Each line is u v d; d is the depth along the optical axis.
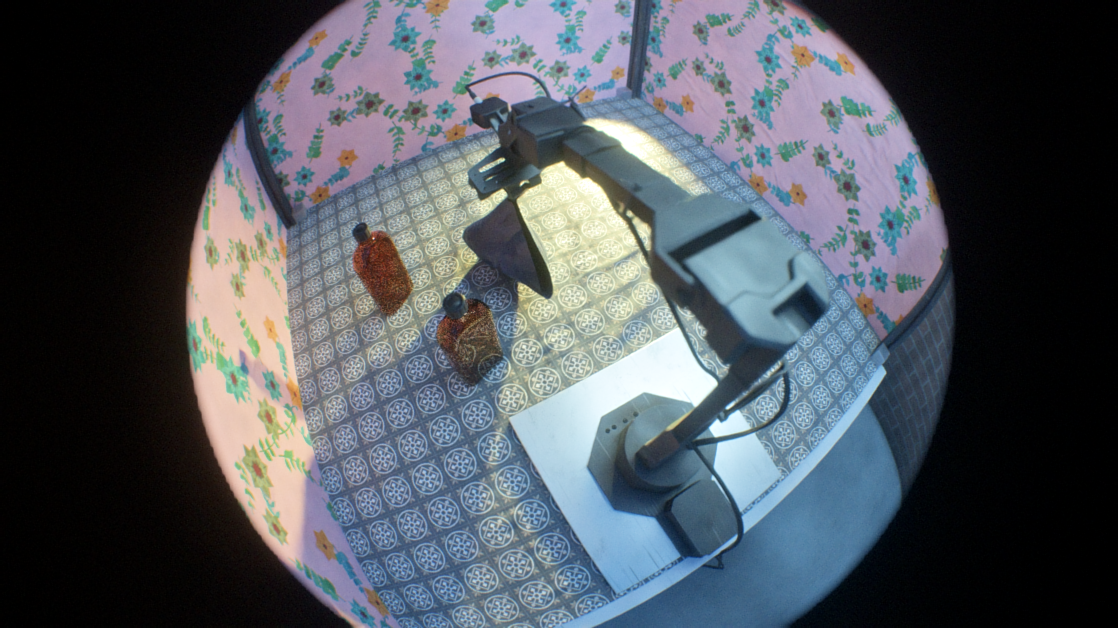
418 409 0.635
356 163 0.904
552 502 0.563
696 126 1.042
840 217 0.727
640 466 0.509
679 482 0.495
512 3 0.744
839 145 0.629
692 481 0.562
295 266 0.796
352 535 0.498
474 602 0.461
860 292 0.749
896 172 0.498
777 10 0.516
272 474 0.376
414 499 0.551
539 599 0.472
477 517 0.544
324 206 0.907
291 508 0.375
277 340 0.614
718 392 0.308
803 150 0.740
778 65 0.654
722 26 0.718
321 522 0.444
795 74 0.626
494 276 0.784
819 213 0.786
